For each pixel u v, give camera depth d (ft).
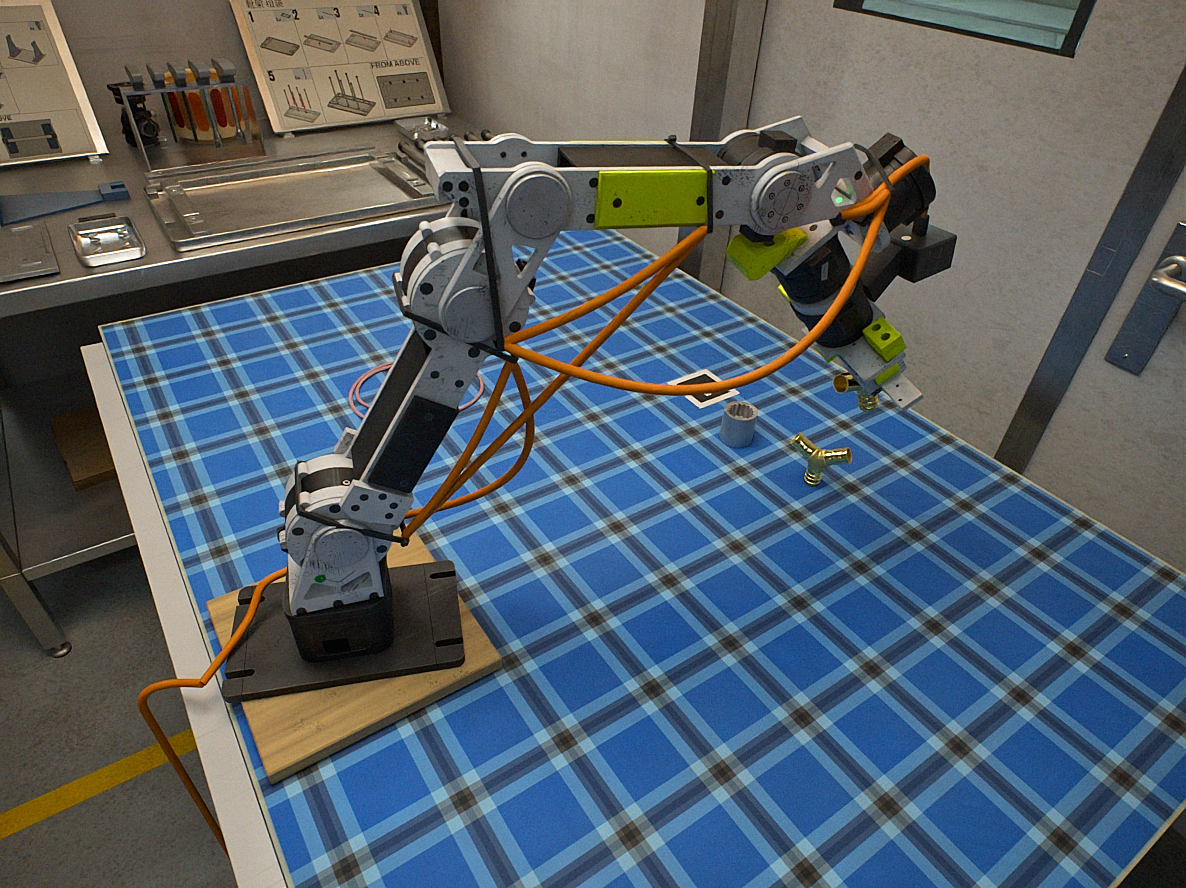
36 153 5.124
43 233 4.186
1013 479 3.191
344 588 2.098
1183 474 3.047
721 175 1.703
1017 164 3.187
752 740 2.187
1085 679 2.408
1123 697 2.361
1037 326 3.341
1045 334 3.323
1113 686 2.392
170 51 5.801
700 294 4.415
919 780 2.114
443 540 2.759
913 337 3.890
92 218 4.488
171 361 3.605
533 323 4.054
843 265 2.017
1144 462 3.155
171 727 4.807
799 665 2.400
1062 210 3.100
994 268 3.417
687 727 2.211
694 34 4.194
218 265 4.271
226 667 2.197
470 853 1.906
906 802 2.063
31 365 6.443
